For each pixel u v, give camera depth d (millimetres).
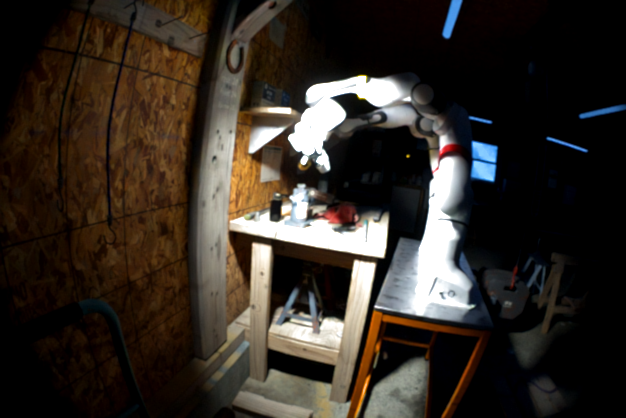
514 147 5374
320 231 1311
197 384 1010
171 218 922
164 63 726
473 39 2195
